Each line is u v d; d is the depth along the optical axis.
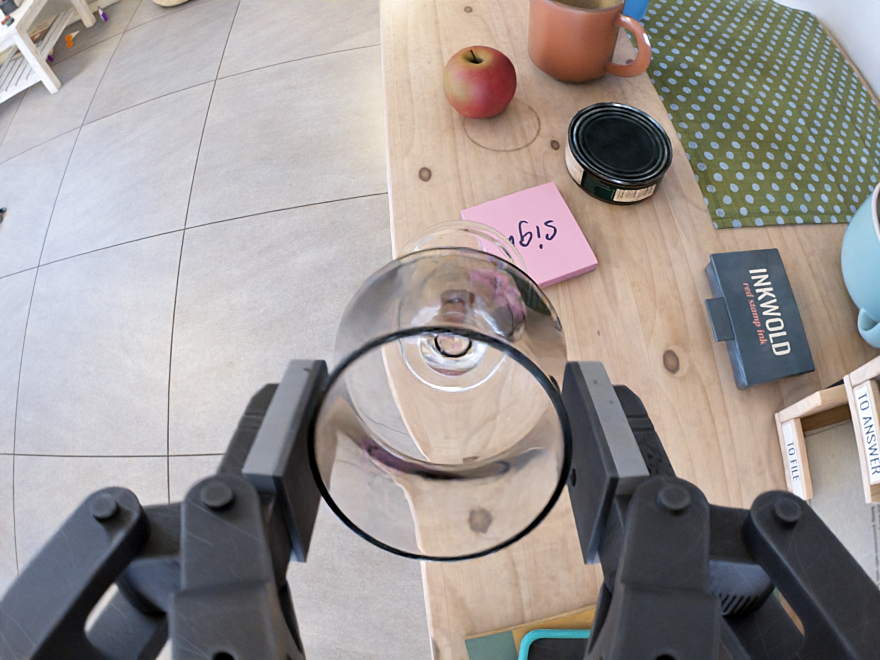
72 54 1.782
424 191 0.420
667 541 0.064
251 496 0.071
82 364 1.188
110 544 0.059
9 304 1.282
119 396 1.150
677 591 0.052
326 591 0.974
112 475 1.075
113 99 1.581
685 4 0.507
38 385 1.172
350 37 1.563
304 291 1.223
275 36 1.604
